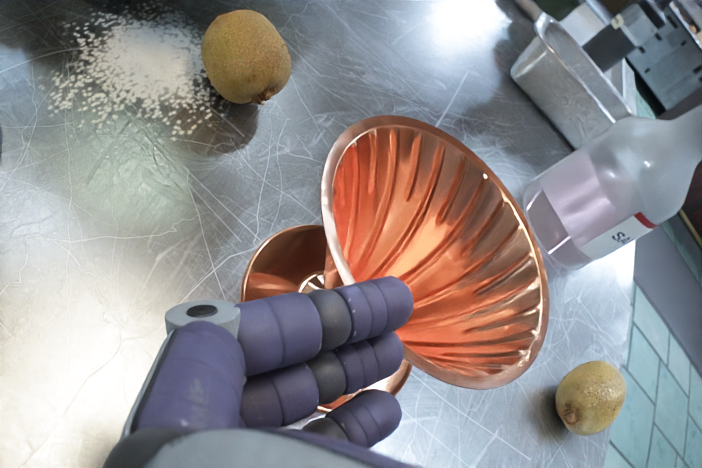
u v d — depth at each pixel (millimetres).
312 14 377
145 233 226
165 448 59
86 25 254
